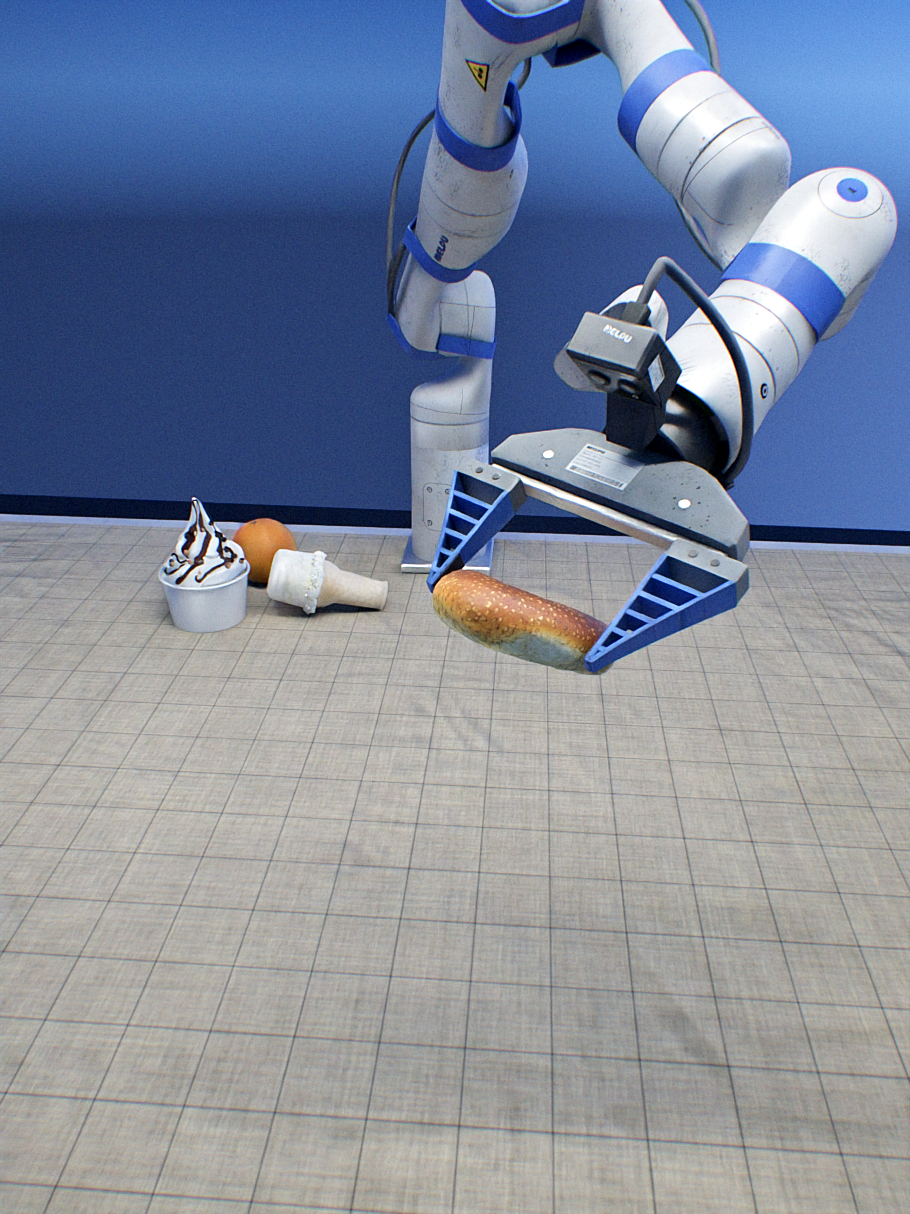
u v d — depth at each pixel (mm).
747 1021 635
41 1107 578
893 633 1099
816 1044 620
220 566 1071
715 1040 622
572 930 704
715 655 1053
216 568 1068
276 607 1144
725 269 660
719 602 488
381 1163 549
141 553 1276
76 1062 605
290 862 764
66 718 938
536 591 1186
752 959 681
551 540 1331
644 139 670
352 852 775
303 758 884
